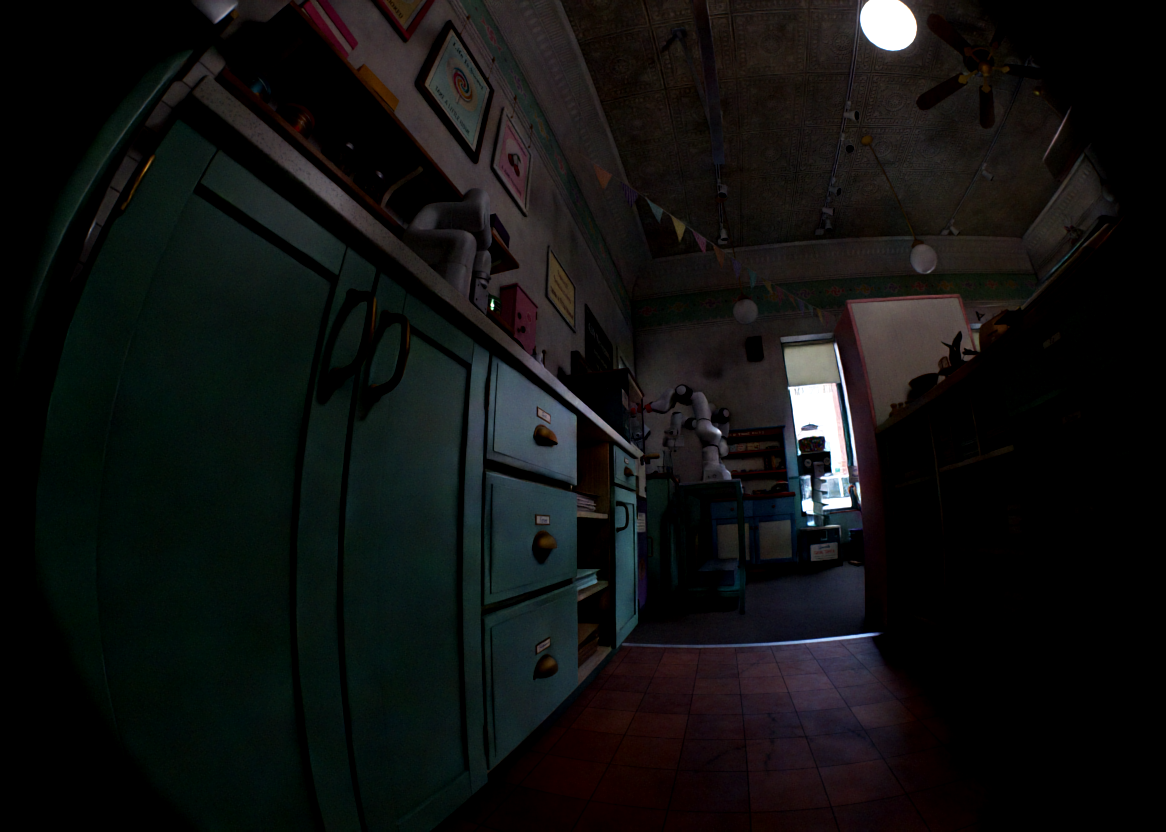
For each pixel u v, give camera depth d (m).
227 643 0.235
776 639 1.586
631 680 1.272
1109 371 0.392
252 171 0.274
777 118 2.917
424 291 0.535
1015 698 0.531
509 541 0.716
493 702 0.586
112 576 0.156
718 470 2.518
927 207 3.573
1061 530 0.483
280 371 0.328
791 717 0.852
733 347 4.974
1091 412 0.405
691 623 2.059
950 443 1.042
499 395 0.733
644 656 1.539
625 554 1.613
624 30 2.257
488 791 0.610
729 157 3.453
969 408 1.000
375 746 0.346
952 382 0.937
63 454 0.130
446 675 0.503
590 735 0.876
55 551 0.113
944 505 1.066
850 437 4.404
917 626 1.233
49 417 0.121
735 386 4.853
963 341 1.539
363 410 0.425
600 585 1.305
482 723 0.547
